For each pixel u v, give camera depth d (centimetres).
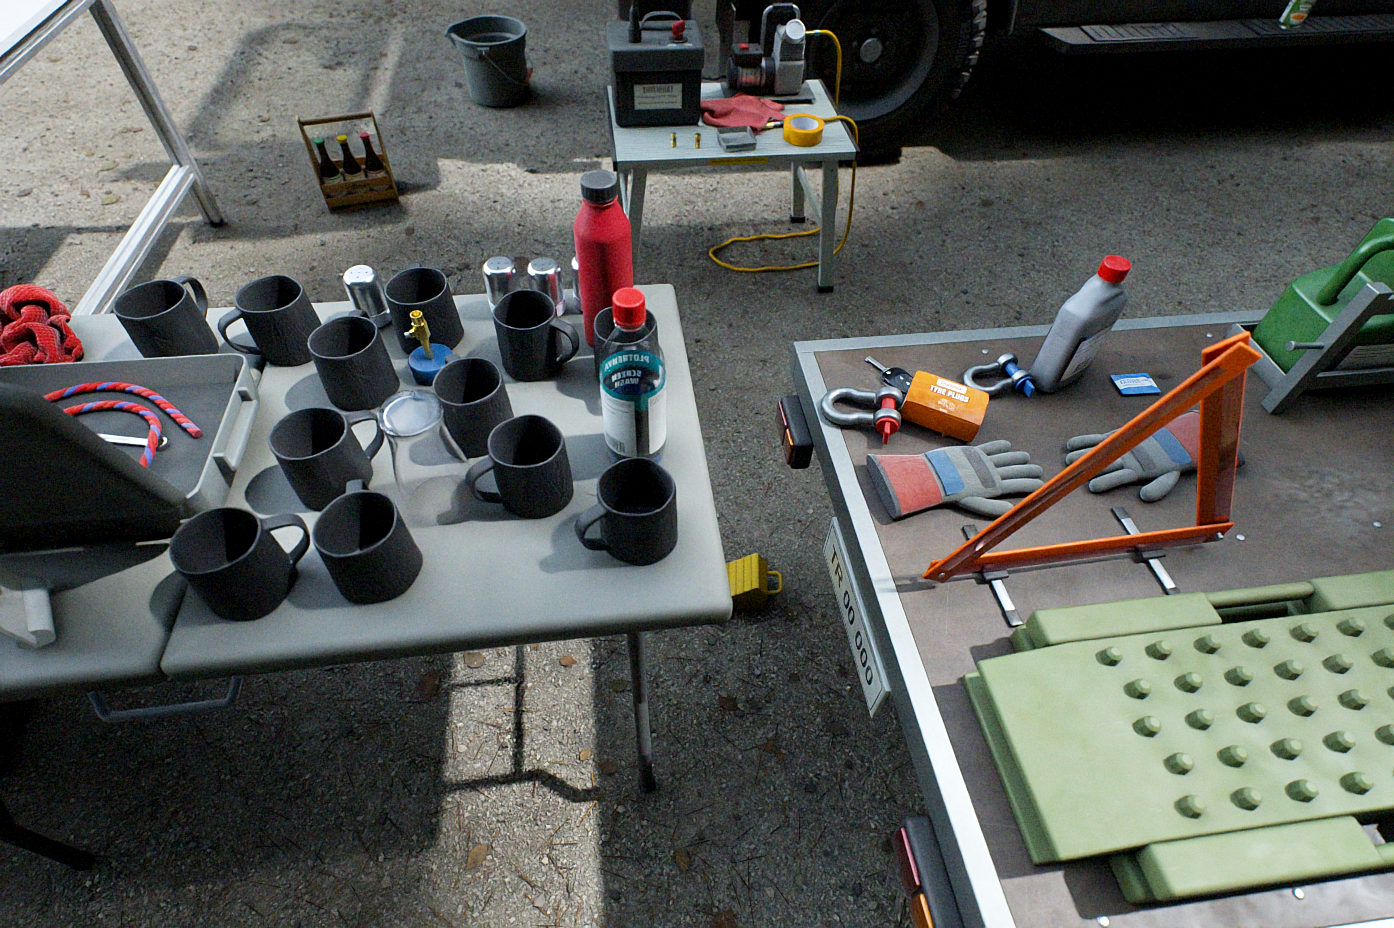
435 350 103.8
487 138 300.2
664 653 159.2
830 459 114.3
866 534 104.8
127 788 139.2
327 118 247.0
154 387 97.2
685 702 152.4
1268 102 339.5
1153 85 348.7
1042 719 81.2
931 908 81.0
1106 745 78.5
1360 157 308.5
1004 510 106.0
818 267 250.5
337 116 247.8
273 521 77.5
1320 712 81.4
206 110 307.5
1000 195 283.1
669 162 199.8
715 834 136.7
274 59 340.3
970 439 115.1
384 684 153.2
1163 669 84.0
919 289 244.2
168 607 80.6
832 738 148.6
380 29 365.6
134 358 104.9
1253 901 77.0
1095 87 346.0
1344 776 77.0
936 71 270.0
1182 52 374.0
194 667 76.9
